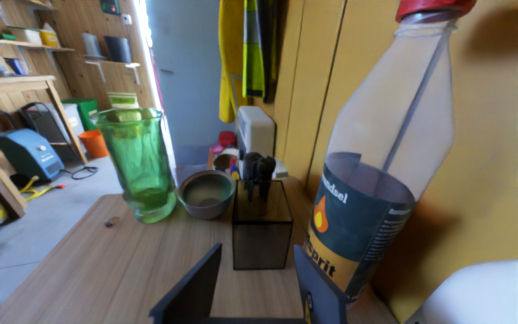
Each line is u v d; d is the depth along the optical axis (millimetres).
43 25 2032
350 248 138
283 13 446
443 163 136
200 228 256
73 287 178
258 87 572
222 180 316
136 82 2516
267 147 560
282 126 494
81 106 2131
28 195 1465
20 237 1133
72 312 161
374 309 183
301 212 304
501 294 67
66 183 1640
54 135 1858
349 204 127
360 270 144
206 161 2133
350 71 228
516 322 61
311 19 315
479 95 116
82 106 2141
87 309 164
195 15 1489
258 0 398
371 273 149
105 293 176
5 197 1177
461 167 126
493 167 111
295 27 382
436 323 86
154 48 1510
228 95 852
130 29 2248
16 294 169
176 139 1912
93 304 167
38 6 1875
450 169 132
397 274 178
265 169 253
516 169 103
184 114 1820
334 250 149
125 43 2152
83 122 2202
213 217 255
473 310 72
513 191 104
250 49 530
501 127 107
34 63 1908
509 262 73
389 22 173
